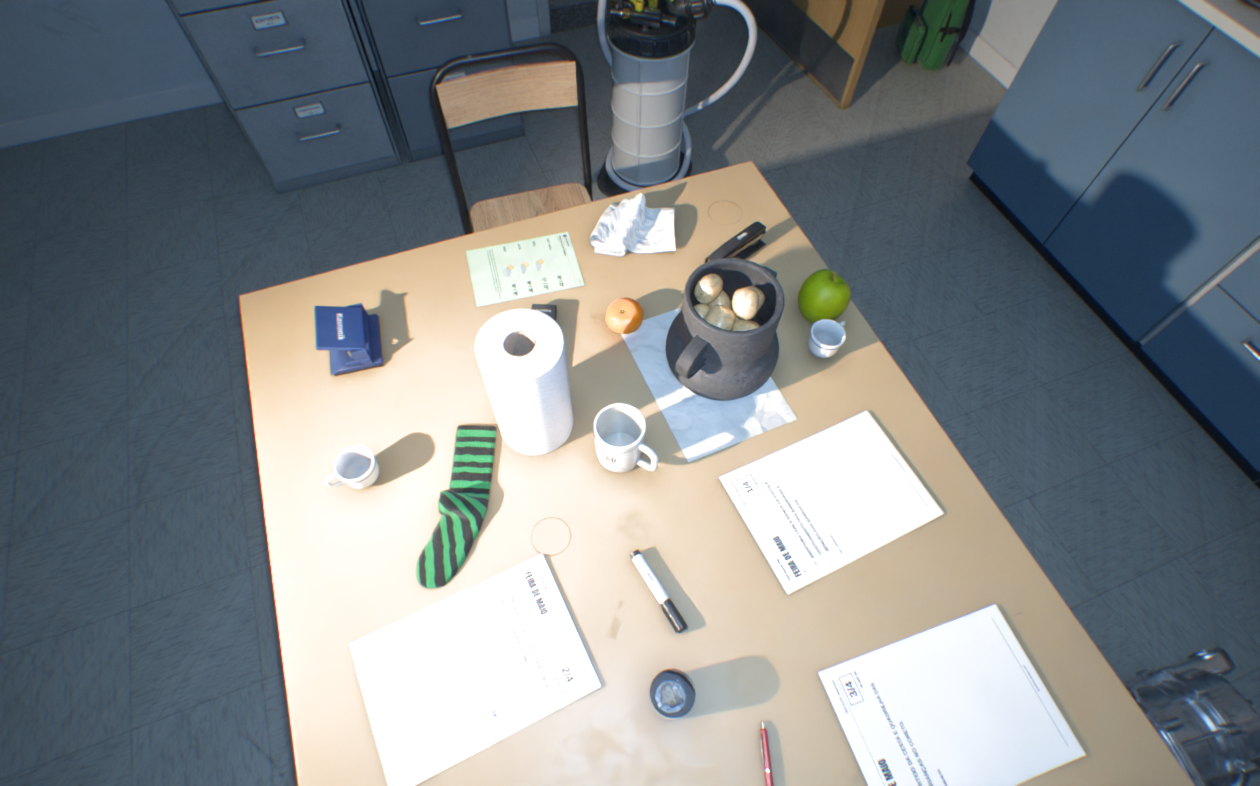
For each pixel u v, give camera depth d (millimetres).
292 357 1168
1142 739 890
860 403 1149
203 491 1837
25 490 1826
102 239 2306
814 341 1150
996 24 2835
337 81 2163
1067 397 2069
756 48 2988
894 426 1127
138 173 2480
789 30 2878
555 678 908
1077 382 2099
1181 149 1771
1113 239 2030
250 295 1237
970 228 2437
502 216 1778
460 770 851
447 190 2469
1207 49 1643
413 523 1018
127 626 1649
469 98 1589
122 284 2205
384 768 845
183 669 1602
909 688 914
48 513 1794
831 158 2615
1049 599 983
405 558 990
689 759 864
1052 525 1850
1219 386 1873
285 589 962
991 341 2173
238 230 2342
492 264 1289
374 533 1008
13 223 2335
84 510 1800
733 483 1062
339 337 1118
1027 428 2008
